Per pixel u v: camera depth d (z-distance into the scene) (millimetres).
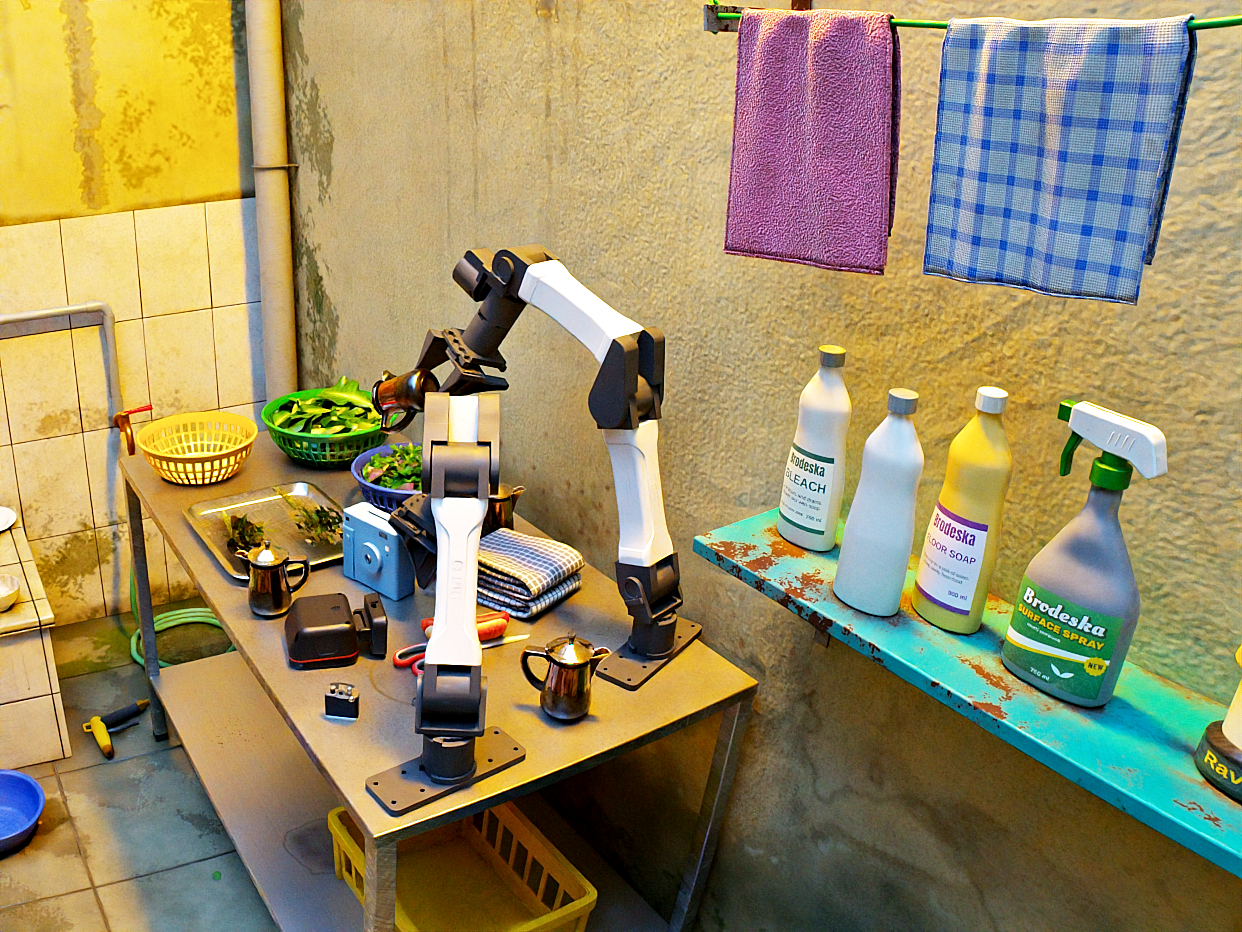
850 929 1113
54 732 2293
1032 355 838
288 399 2226
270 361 2757
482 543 1594
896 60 802
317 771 1965
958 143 749
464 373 1474
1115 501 686
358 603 1556
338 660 1390
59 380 2717
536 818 1773
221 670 2336
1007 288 857
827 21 856
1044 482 838
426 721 1134
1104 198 630
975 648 822
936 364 957
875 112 828
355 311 2404
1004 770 895
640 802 1570
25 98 2484
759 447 1243
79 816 2123
